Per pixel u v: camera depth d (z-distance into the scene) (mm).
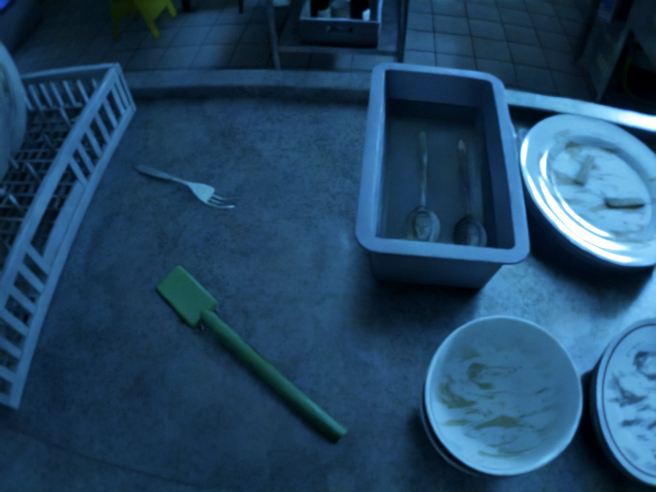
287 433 457
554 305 526
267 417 465
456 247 451
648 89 1812
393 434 455
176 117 698
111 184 630
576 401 382
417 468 436
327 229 584
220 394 477
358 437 454
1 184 628
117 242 578
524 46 2261
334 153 649
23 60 2380
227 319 523
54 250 539
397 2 1925
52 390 471
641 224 554
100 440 444
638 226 552
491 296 534
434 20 2366
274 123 683
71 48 2380
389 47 1728
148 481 400
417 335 511
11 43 2357
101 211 605
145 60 2231
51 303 531
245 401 474
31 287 529
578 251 537
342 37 1698
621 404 432
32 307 494
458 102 623
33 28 2564
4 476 386
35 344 498
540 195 560
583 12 2534
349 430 458
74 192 574
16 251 457
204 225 589
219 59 2192
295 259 562
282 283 546
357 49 1684
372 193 485
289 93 703
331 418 445
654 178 585
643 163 600
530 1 2553
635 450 397
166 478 428
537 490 416
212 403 472
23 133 601
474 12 2432
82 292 540
